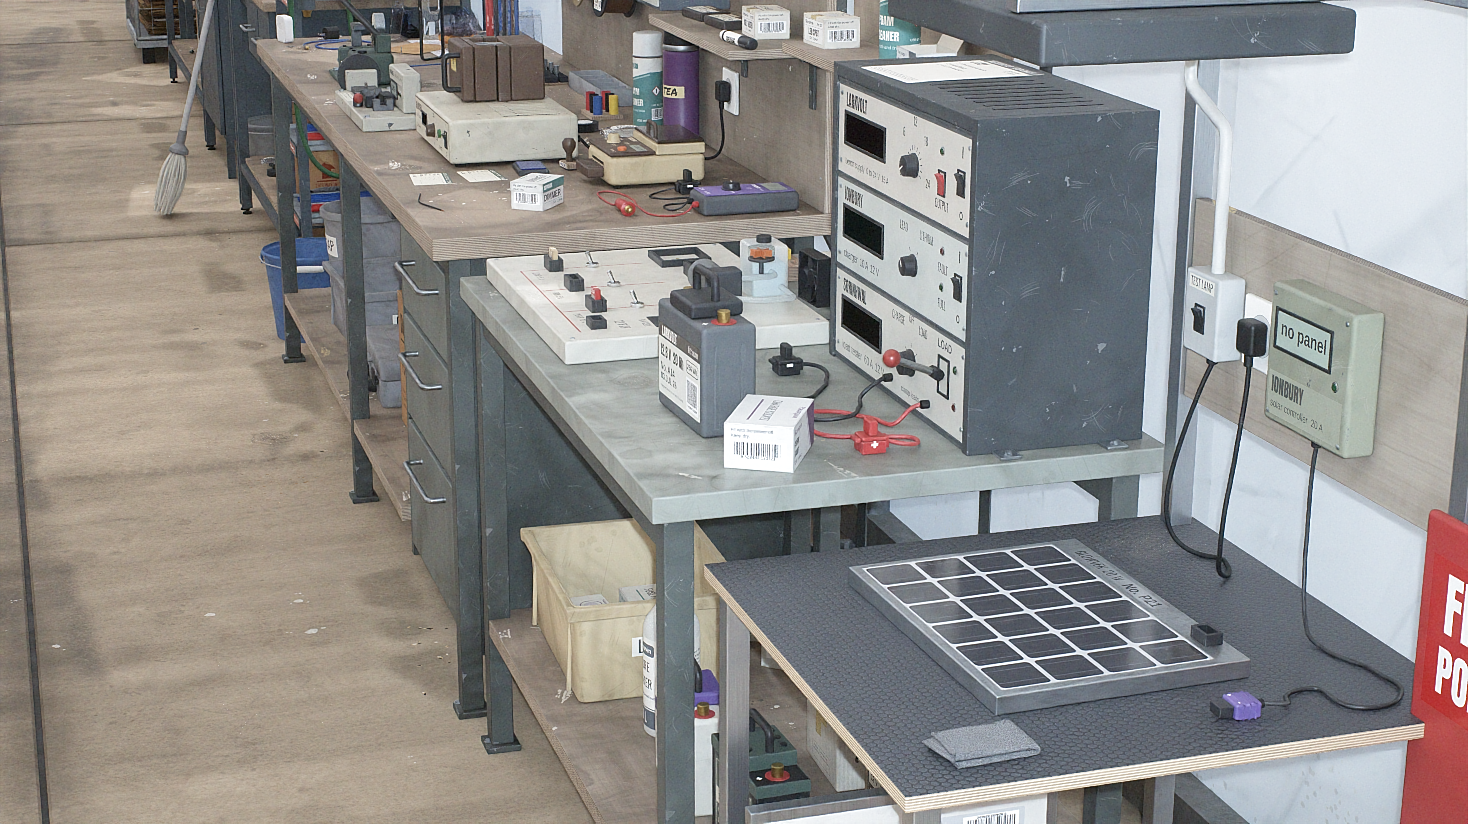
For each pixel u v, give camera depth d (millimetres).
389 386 5415
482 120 4562
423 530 4620
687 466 2942
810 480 2891
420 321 4442
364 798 3936
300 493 5461
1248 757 2322
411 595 4836
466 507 4142
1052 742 2329
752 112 4522
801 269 3780
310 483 5531
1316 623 2636
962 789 2229
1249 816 3657
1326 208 3293
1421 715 2383
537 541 3993
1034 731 2354
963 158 2922
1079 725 2369
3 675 4429
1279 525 3493
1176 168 3704
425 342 4412
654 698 3561
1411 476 2438
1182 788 3759
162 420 6015
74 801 3921
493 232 4018
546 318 3509
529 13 8046
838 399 3230
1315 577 3407
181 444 5820
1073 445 3030
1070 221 2938
